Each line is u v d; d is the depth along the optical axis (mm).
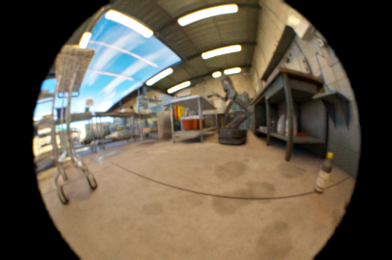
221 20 1086
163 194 459
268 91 966
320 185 181
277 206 269
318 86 370
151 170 755
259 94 1291
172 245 187
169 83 4505
